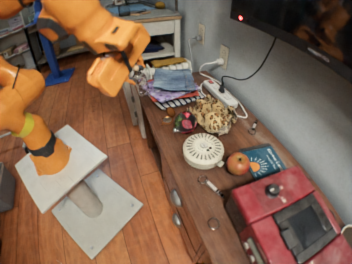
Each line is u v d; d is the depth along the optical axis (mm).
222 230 433
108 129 1585
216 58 941
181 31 1251
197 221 451
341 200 434
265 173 539
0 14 293
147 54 1273
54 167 649
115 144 1462
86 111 1773
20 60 2548
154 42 1407
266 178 420
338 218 417
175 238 966
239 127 700
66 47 2814
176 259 883
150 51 1290
